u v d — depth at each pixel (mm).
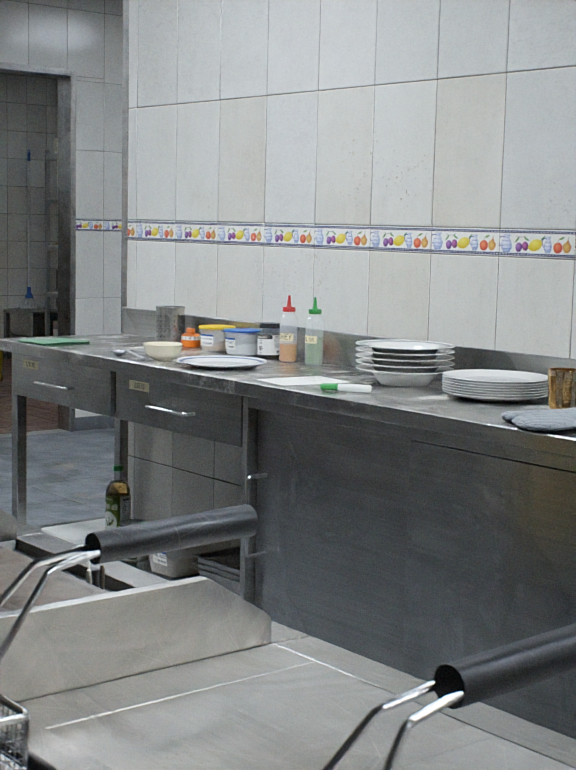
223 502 4651
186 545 1106
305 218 4219
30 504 6130
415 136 3821
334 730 1217
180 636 1384
